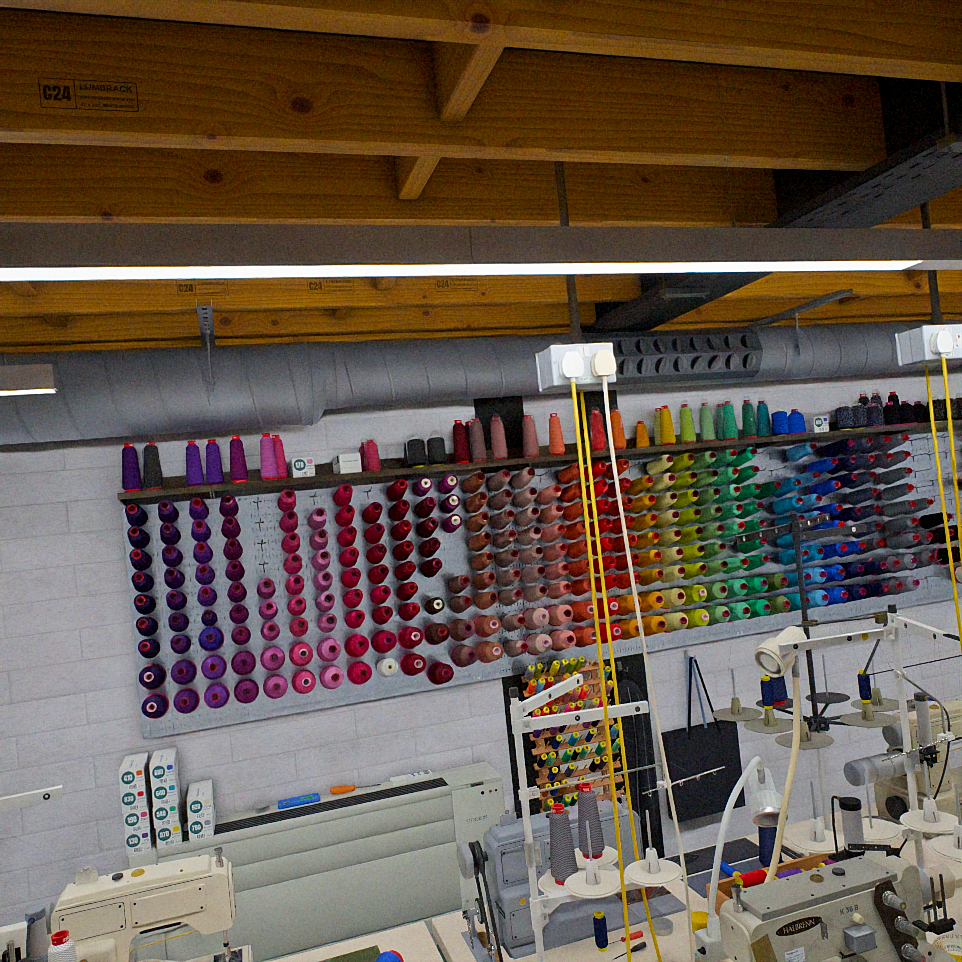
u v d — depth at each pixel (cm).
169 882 173.4
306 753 300.2
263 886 275.3
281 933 275.8
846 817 167.0
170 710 285.0
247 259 123.9
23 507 276.0
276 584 297.9
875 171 163.4
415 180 174.3
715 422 360.3
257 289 246.8
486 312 308.7
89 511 282.1
